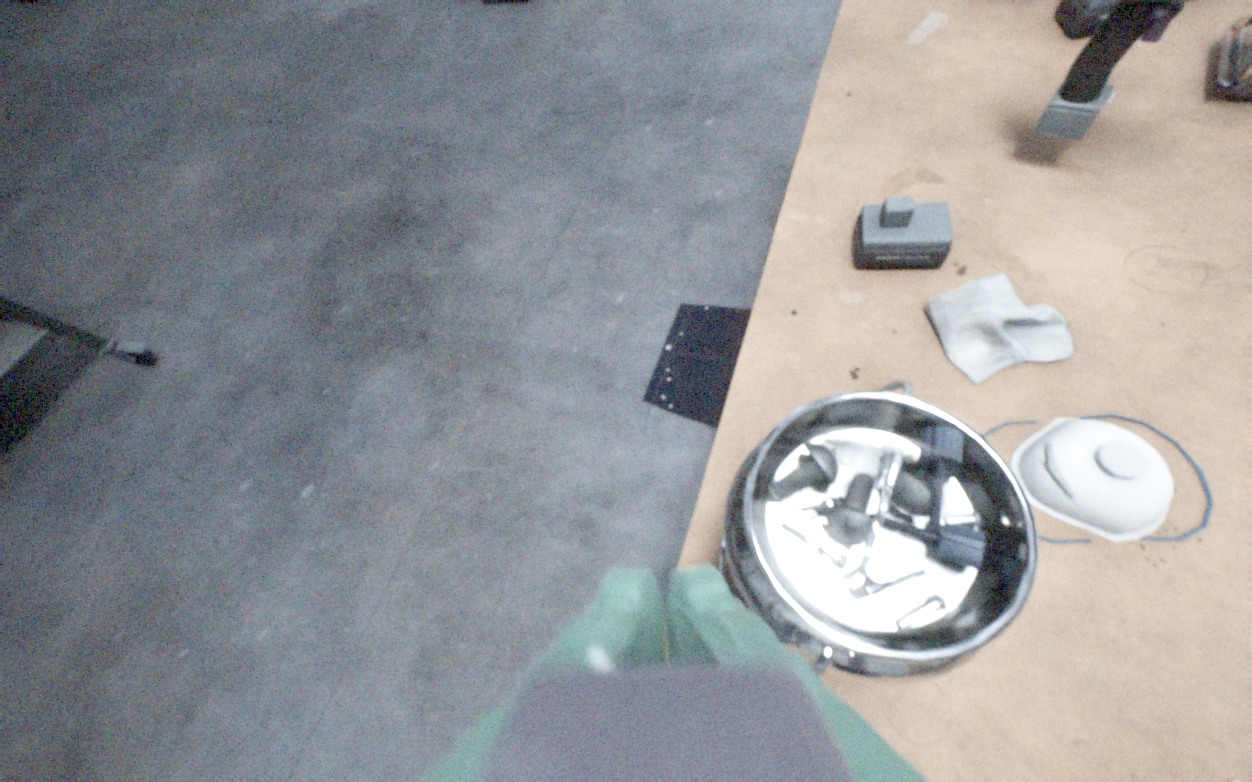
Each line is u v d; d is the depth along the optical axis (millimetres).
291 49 3410
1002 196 657
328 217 2495
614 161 2246
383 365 1978
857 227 645
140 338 2351
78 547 1873
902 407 308
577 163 2293
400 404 1873
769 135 2118
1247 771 390
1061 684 428
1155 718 410
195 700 1526
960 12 833
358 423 1873
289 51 3402
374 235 2358
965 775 415
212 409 2058
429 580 1542
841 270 656
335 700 1440
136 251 2679
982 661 444
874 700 447
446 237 2247
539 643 1394
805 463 312
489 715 99
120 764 1490
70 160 3258
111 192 2997
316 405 1956
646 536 1467
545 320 1912
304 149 2824
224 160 2933
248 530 1759
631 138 2295
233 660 1557
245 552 1721
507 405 1773
